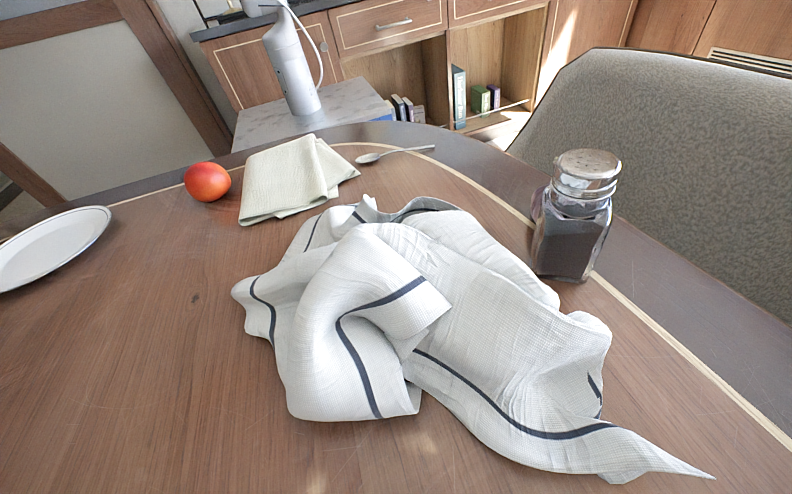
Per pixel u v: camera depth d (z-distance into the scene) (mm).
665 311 220
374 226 207
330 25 1248
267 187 401
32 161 1506
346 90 992
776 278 299
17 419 248
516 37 1684
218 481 193
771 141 284
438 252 201
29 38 1234
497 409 187
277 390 228
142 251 382
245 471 195
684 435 170
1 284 369
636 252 259
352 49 1306
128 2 1246
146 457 211
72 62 1320
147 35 1325
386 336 199
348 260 189
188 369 253
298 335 178
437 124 1855
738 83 306
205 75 1512
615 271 250
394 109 1636
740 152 308
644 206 419
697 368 192
